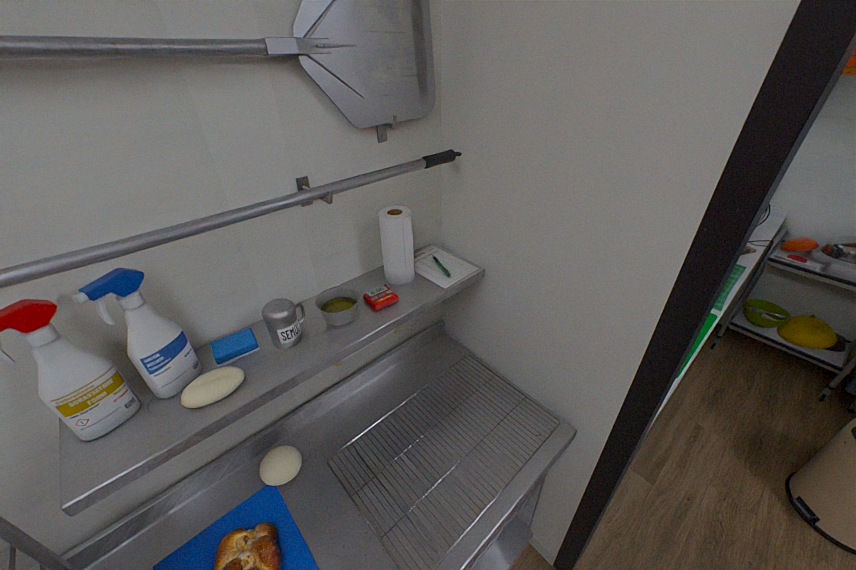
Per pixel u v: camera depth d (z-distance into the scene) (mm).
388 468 1007
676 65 609
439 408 1171
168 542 865
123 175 627
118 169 620
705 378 2408
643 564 1567
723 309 1572
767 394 2298
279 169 803
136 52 548
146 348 656
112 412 651
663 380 842
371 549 846
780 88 531
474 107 956
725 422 2134
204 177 710
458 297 1337
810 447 2008
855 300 2259
